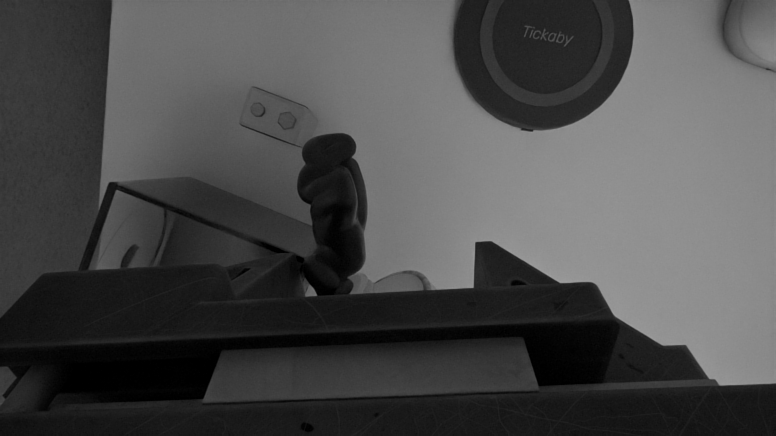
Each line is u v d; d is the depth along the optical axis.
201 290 0.068
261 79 0.233
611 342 0.059
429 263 0.250
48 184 0.524
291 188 0.241
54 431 0.050
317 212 0.122
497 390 0.053
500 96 0.231
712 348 0.264
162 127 0.234
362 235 0.128
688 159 0.249
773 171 0.252
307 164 0.125
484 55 0.227
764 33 0.218
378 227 0.246
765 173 0.252
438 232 0.248
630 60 0.240
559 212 0.250
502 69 0.229
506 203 0.248
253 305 0.064
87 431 0.050
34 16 0.468
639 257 0.255
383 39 0.233
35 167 0.499
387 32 0.233
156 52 0.229
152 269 0.073
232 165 0.238
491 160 0.244
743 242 0.257
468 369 0.055
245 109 0.191
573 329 0.058
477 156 0.243
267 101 0.191
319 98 0.236
